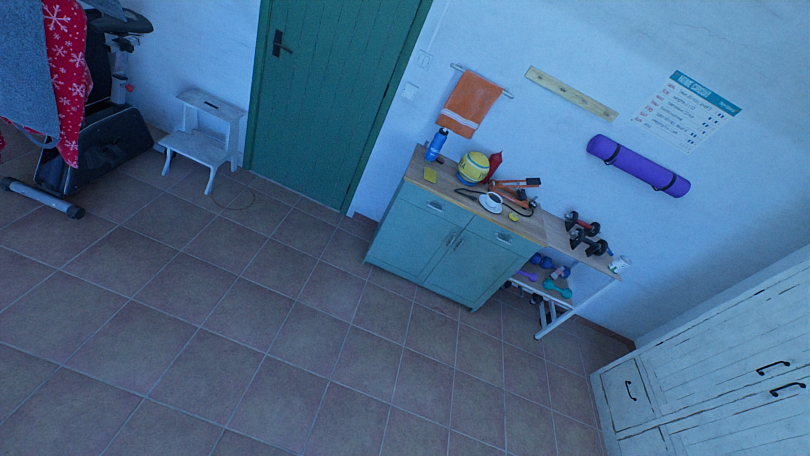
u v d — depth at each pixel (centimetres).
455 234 207.5
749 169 190.9
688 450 177.1
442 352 220.2
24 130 145.9
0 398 129.1
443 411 193.6
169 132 257.0
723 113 176.6
